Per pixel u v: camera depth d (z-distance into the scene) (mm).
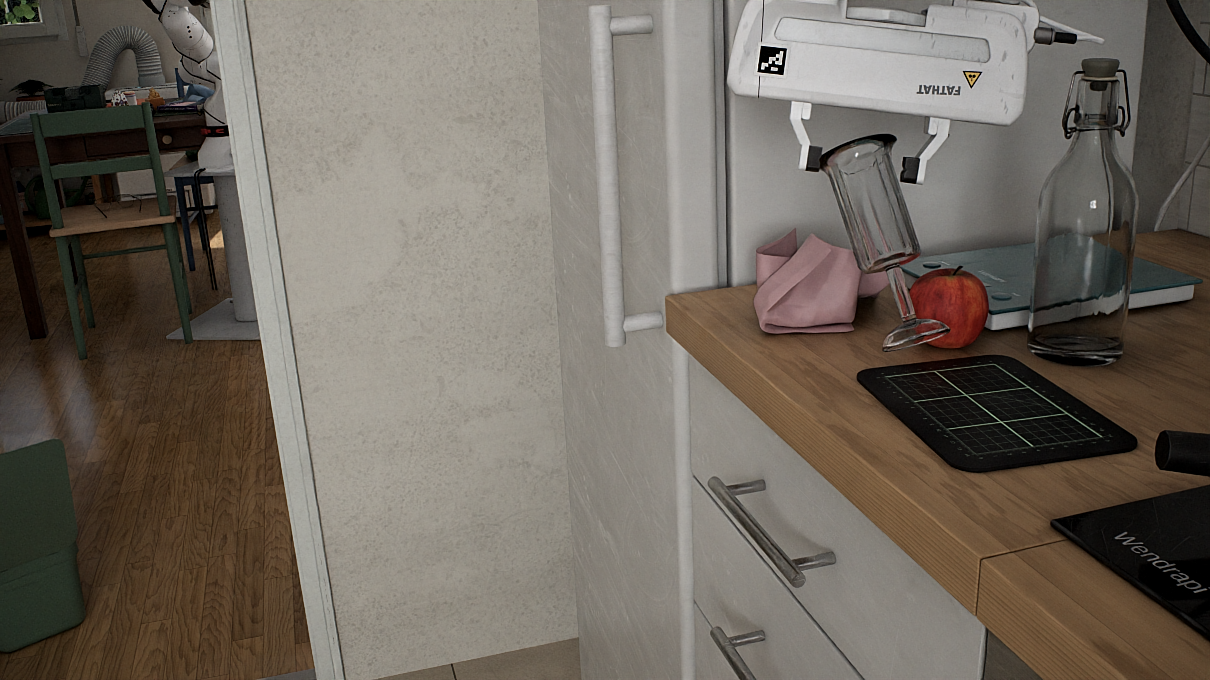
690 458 1154
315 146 1652
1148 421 733
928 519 628
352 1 1604
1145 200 1265
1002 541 596
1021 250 1066
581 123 1351
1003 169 1157
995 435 718
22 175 5778
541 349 1858
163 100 4160
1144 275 971
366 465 1831
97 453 2947
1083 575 560
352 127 1659
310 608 1874
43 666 2027
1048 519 616
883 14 711
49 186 3501
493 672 1963
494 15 1669
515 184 1759
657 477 1235
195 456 2903
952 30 720
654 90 1063
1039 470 674
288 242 1684
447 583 1942
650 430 1237
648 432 1246
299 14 1589
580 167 1385
